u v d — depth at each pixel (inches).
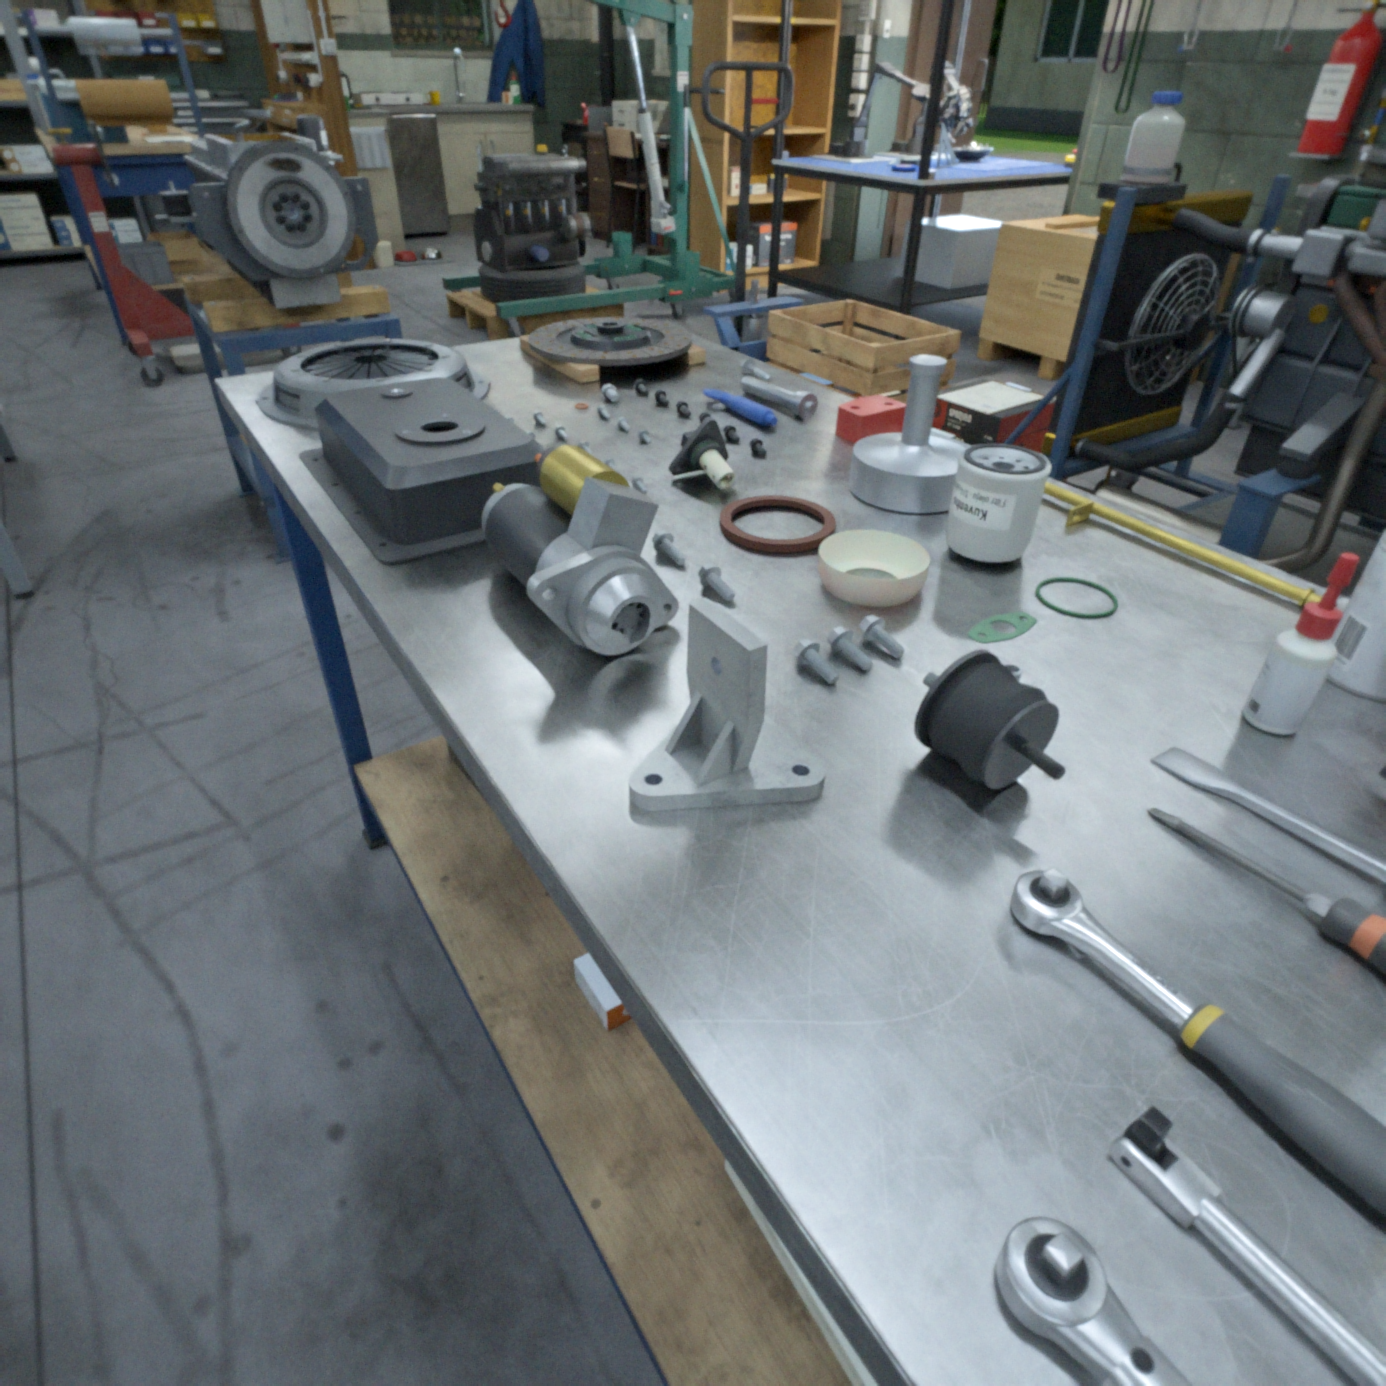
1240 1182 13.90
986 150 183.63
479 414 34.91
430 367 43.93
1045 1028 16.08
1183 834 20.21
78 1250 43.07
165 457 127.40
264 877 62.74
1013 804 20.95
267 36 246.58
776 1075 15.26
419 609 27.94
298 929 59.05
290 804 68.88
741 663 19.10
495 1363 39.59
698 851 19.56
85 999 54.47
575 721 23.33
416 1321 40.86
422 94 284.63
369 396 36.56
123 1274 42.26
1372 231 63.57
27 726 76.35
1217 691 24.88
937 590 29.43
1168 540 31.83
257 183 81.26
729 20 191.28
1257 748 22.81
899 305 172.27
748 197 135.57
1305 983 16.95
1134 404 94.84
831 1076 15.26
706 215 217.75
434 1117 48.72
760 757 21.50
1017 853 19.65
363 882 62.49
